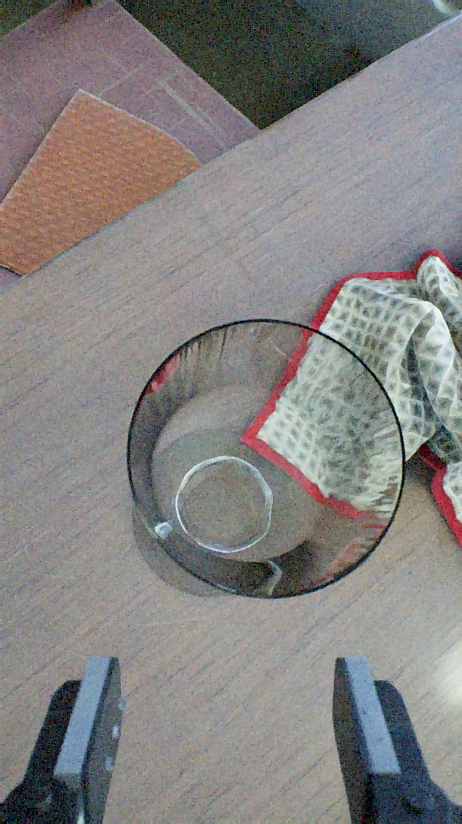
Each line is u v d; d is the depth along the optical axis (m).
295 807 0.297
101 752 0.138
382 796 0.125
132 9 1.246
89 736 0.134
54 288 0.339
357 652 0.316
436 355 0.305
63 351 0.332
